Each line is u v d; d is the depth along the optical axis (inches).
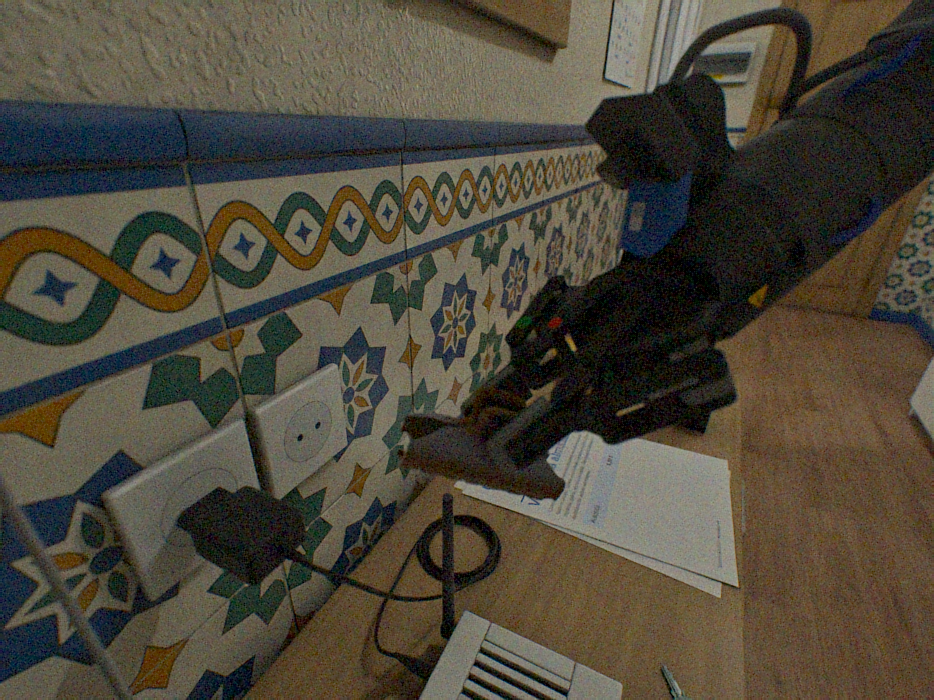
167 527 10.94
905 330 123.27
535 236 30.38
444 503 12.81
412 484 22.50
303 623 17.15
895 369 103.19
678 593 17.58
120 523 9.98
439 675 13.58
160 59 9.07
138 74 8.80
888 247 122.36
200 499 11.50
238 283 11.57
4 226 7.61
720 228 8.20
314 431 14.74
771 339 116.99
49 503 9.04
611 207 49.96
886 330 123.14
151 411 10.36
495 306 26.90
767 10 7.91
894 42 8.33
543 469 9.49
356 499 18.43
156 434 10.58
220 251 10.96
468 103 19.40
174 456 10.82
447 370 23.13
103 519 9.99
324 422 15.07
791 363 105.12
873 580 54.97
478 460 9.04
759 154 8.67
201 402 11.39
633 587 17.76
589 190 40.09
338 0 12.46
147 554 10.67
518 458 8.48
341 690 14.44
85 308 8.82
